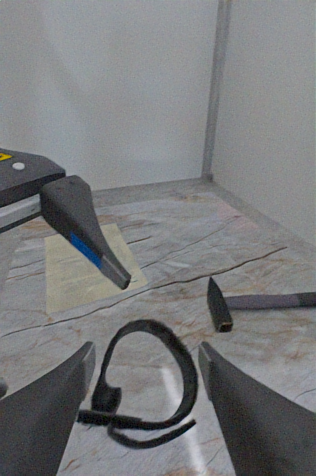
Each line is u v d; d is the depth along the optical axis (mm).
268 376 360
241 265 576
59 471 275
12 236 705
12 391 347
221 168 994
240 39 765
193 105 936
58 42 723
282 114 664
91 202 145
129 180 1019
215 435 301
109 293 505
